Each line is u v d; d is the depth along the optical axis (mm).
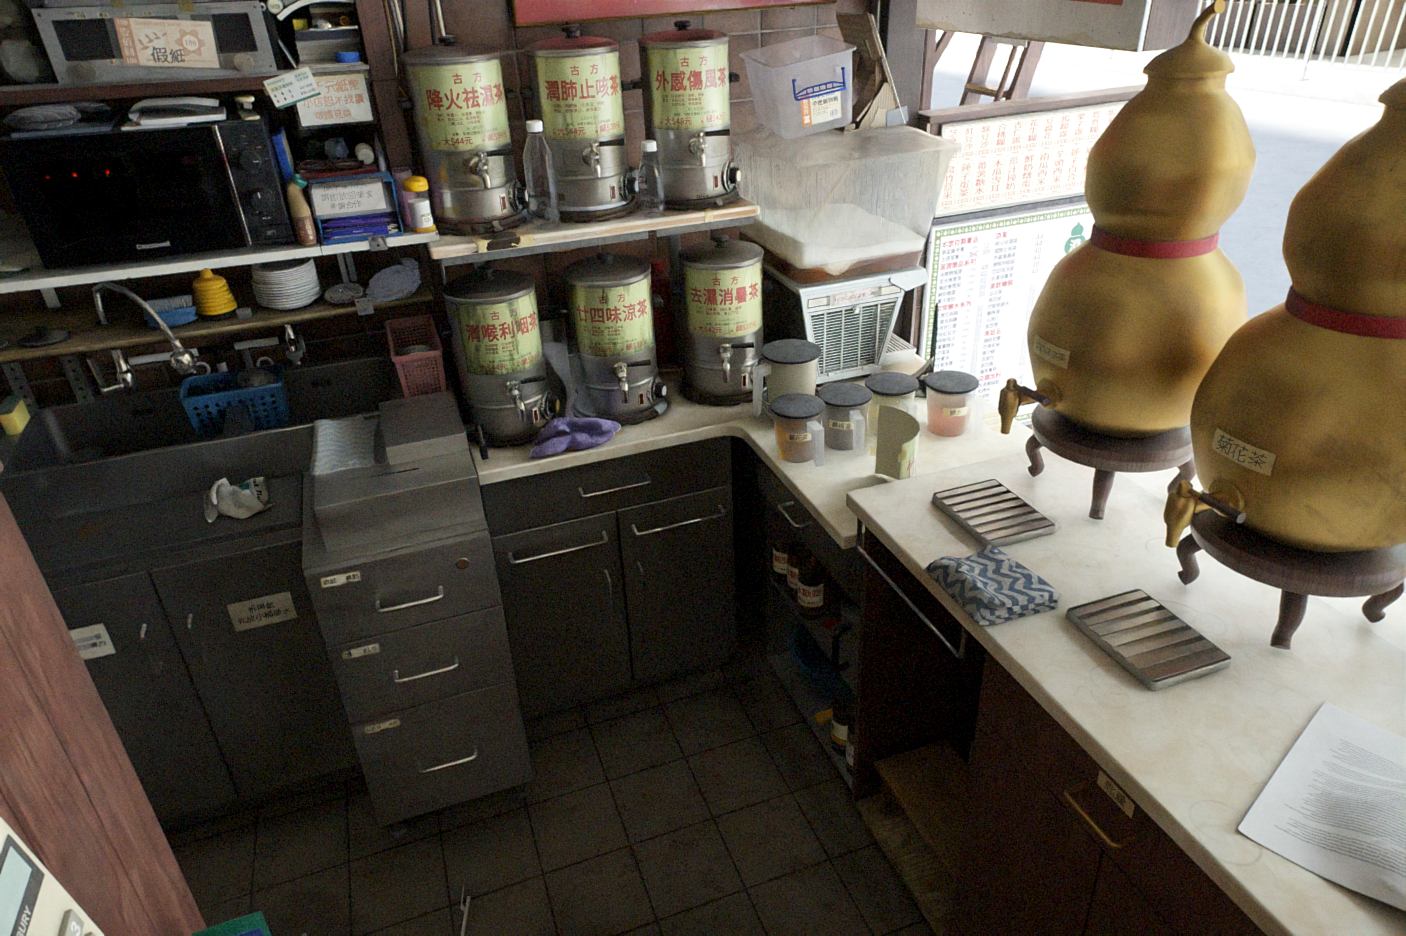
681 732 2437
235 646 2017
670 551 2338
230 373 2248
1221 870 1014
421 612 1891
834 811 2201
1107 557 1500
